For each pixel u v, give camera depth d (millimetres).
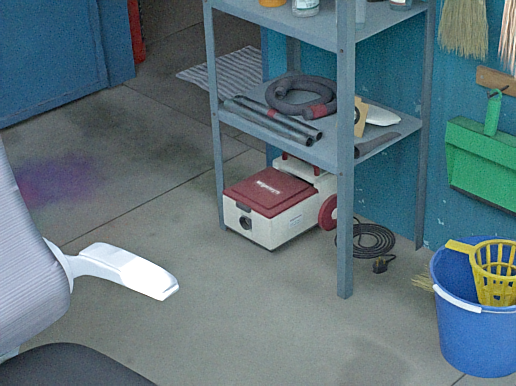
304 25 2569
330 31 2530
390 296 2881
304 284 2945
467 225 2905
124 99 4006
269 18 2619
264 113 2880
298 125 2799
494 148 2582
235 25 4595
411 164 2972
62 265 1850
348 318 2806
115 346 2745
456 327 2512
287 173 3242
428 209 2997
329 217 3133
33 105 3852
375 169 3097
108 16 3958
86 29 3891
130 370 1846
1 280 1767
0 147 1779
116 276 1761
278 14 2638
